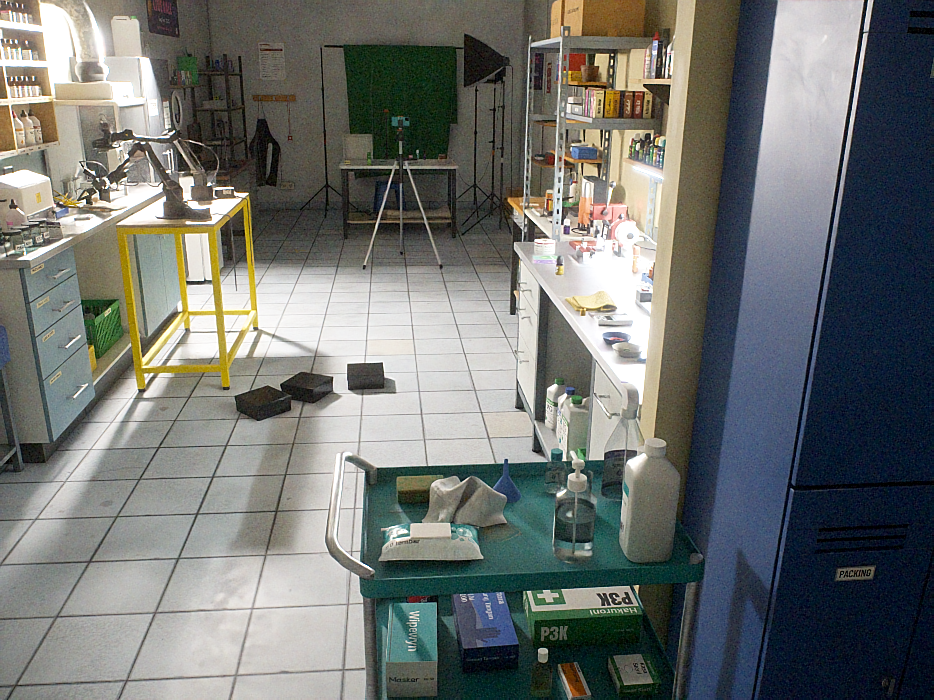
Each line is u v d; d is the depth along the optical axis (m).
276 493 3.199
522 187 9.875
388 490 1.714
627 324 2.544
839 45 1.189
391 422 3.871
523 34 9.513
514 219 5.375
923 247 1.237
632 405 1.614
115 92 4.705
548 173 8.262
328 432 3.753
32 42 4.328
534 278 3.457
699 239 1.681
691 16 1.545
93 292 4.634
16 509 3.049
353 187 9.914
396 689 1.552
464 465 1.771
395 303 5.893
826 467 1.353
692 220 1.666
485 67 7.701
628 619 1.693
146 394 4.166
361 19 9.286
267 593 2.580
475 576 1.378
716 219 1.670
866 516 1.395
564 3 3.997
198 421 3.851
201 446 3.593
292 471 3.379
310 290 6.219
